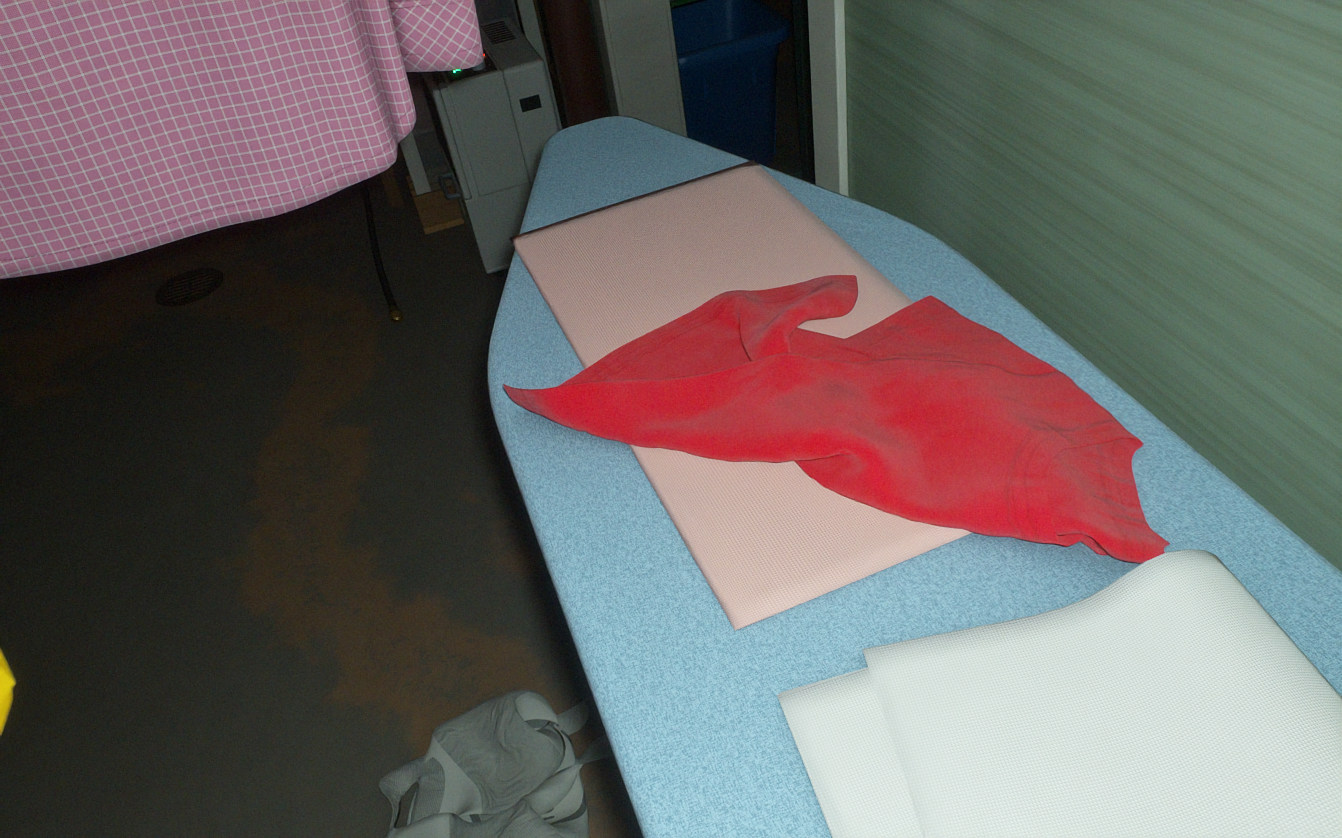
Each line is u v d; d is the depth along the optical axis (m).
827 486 0.565
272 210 0.805
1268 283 0.637
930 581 0.516
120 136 0.740
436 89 2.134
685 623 0.517
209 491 2.016
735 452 0.588
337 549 1.844
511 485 1.911
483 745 1.469
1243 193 0.632
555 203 0.874
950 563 0.523
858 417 0.588
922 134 0.985
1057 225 0.826
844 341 0.663
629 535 0.568
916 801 0.424
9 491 2.102
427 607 1.711
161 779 1.525
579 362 0.697
